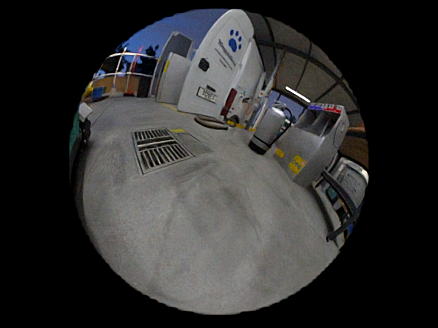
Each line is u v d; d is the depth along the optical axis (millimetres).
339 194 367
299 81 1476
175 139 335
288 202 295
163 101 1044
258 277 63
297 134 601
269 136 573
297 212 258
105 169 97
